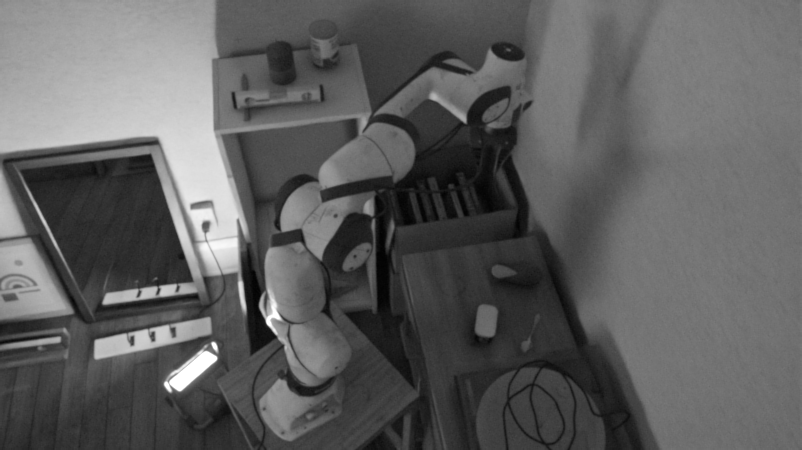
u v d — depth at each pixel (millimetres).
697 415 1312
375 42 1924
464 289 1907
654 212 1370
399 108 1282
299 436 1661
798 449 1029
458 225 2128
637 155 1409
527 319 1851
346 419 1690
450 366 1765
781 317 1026
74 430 2277
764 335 1073
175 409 2324
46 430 2275
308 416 1636
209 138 2106
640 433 1579
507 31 1978
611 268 1614
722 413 1223
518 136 2188
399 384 1748
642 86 1349
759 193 1038
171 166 2174
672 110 1251
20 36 1709
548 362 1592
